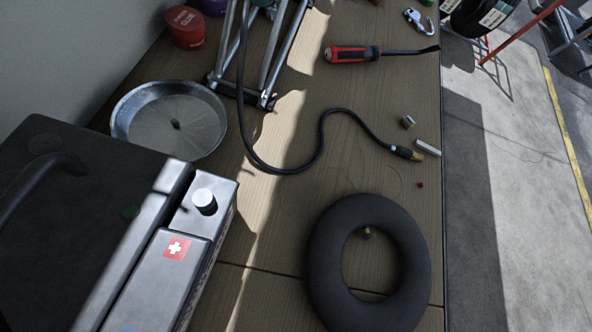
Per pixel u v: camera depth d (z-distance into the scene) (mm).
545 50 3187
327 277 370
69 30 291
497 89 2434
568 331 1589
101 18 328
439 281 461
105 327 175
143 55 437
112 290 183
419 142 566
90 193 200
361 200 442
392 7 769
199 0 493
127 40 386
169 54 455
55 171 198
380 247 448
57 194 193
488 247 1635
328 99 540
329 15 652
